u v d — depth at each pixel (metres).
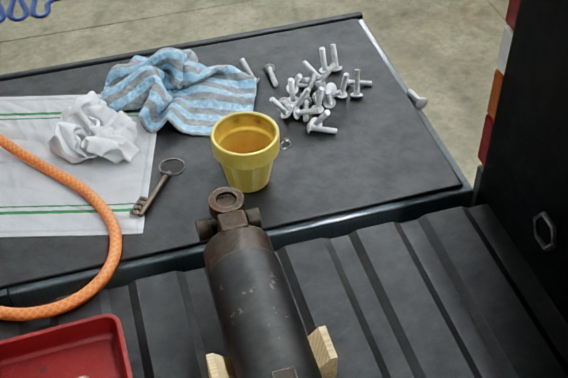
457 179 1.262
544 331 1.065
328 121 1.370
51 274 1.148
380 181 1.264
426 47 3.062
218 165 1.300
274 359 0.838
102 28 3.210
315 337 0.917
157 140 1.347
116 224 1.190
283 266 1.155
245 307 0.890
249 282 0.911
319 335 0.914
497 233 1.190
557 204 1.032
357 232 1.189
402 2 3.286
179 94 1.426
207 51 1.523
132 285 1.134
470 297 1.101
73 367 1.034
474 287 1.112
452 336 1.056
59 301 1.092
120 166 1.303
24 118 1.395
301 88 1.431
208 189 1.261
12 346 1.033
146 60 1.406
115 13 3.284
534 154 1.062
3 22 3.256
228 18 3.239
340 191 1.250
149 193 1.258
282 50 1.519
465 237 1.177
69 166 1.306
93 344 1.058
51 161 1.315
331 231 1.232
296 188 1.258
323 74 1.399
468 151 2.646
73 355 1.047
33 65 3.045
